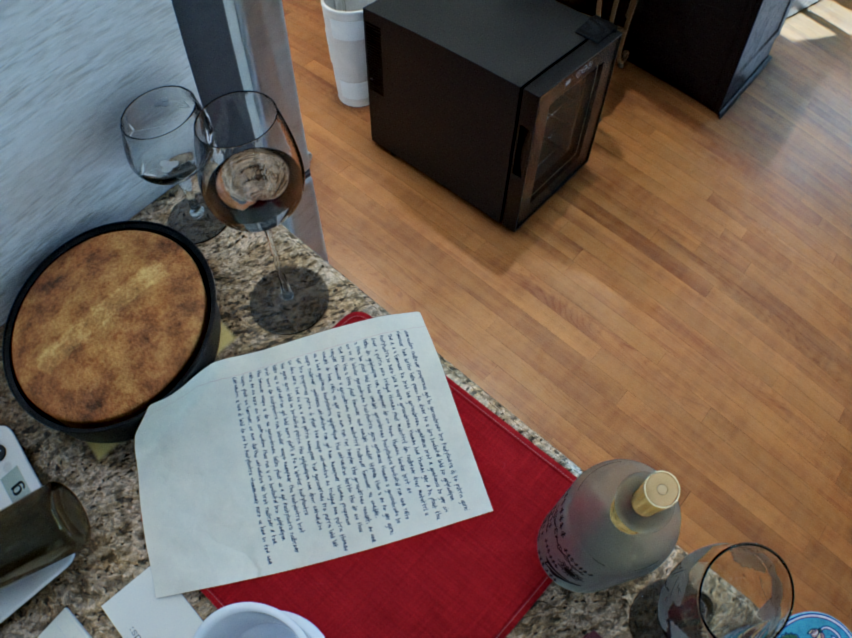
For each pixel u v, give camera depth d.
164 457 0.539
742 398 1.561
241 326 0.612
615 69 2.255
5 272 0.577
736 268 1.780
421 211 1.868
